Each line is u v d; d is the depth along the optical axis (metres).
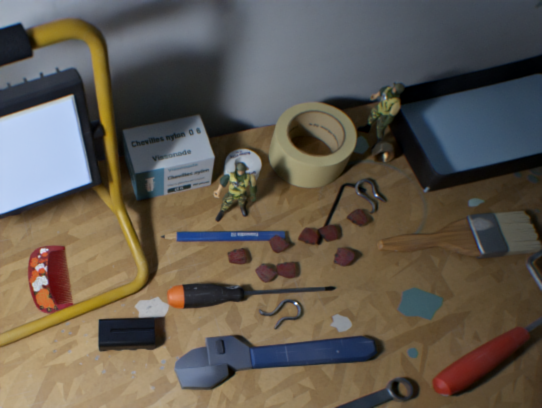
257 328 0.671
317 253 0.714
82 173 0.579
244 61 0.717
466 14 0.749
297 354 0.642
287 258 0.711
